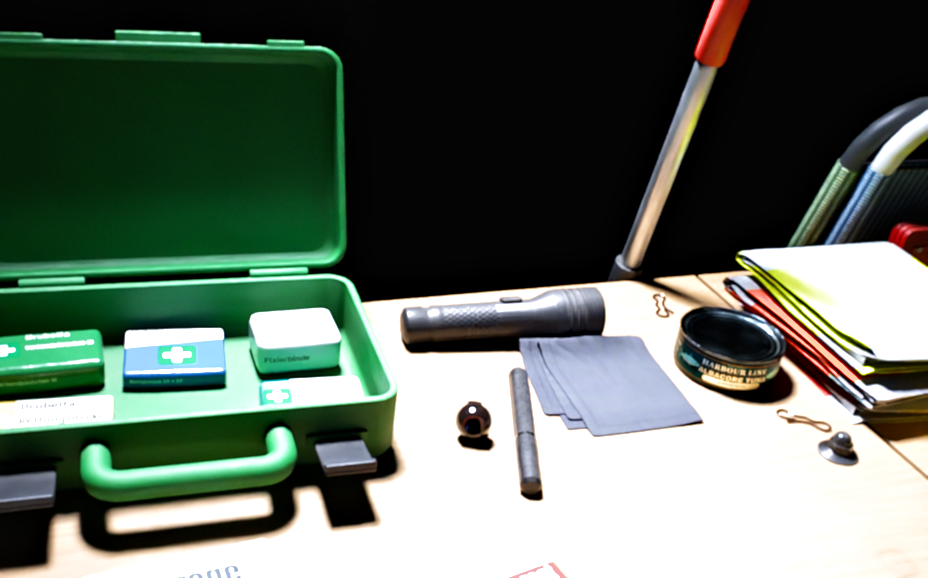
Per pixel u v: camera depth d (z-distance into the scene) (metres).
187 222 0.774
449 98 3.405
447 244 2.698
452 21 3.279
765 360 0.786
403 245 2.661
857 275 0.895
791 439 0.750
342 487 0.644
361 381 0.737
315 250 0.809
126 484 0.570
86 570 0.558
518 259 2.668
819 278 0.882
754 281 0.896
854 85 3.379
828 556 0.640
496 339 0.826
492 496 0.653
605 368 0.798
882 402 0.759
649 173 3.343
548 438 0.716
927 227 0.979
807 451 0.738
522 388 0.742
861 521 0.675
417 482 0.657
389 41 2.623
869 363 0.771
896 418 0.784
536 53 2.835
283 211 0.796
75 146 0.741
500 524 0.631
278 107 0.785
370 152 2.720
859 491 0.703
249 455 0.636
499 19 3.410
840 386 0.803
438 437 0.702
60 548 0.570
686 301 0.925
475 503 0.645
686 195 3.209
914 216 1.046
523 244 2.752
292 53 0.763
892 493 0.706
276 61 0.780
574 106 3.820
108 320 0.743
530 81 2.802
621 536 0.634
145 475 0.575
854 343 0.783
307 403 0.633
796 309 0.843
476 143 2.647
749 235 2.987
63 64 0.732
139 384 0.697
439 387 0.756
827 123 3.265
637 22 3.021
